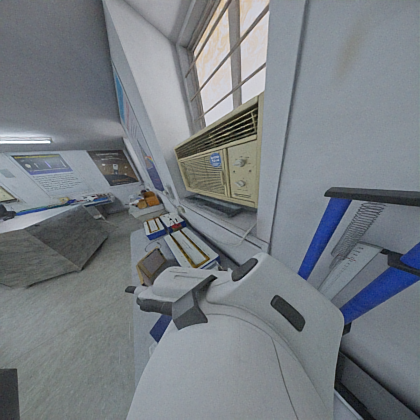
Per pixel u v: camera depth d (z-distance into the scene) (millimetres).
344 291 240
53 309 1022
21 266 1143
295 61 151
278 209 275
